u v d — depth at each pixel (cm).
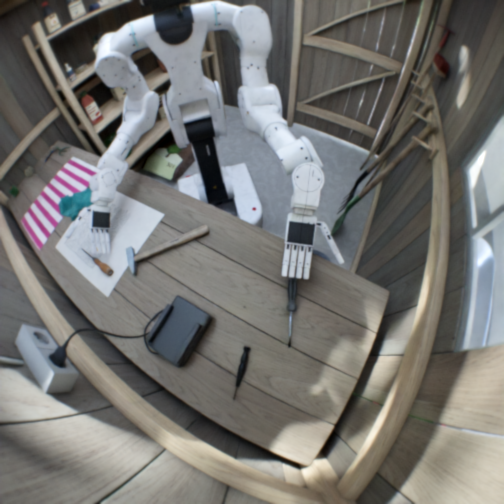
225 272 68.3
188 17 40.4
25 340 26.3
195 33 46.0
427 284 46.7
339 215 177.9
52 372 24.4
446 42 64.2
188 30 43.9
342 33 120.4
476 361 22.4
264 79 61.2
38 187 94.0
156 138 169.6
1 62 42.5
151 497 16.8
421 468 18.1
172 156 199.4
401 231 90.3
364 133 190.9
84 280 68.7
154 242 73.9
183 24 41.9
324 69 158.2
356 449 39.2
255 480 29.4
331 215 178.2
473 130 43.0
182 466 28.6
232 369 56.3
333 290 64.4
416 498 13.3
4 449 7.0
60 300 65.3
